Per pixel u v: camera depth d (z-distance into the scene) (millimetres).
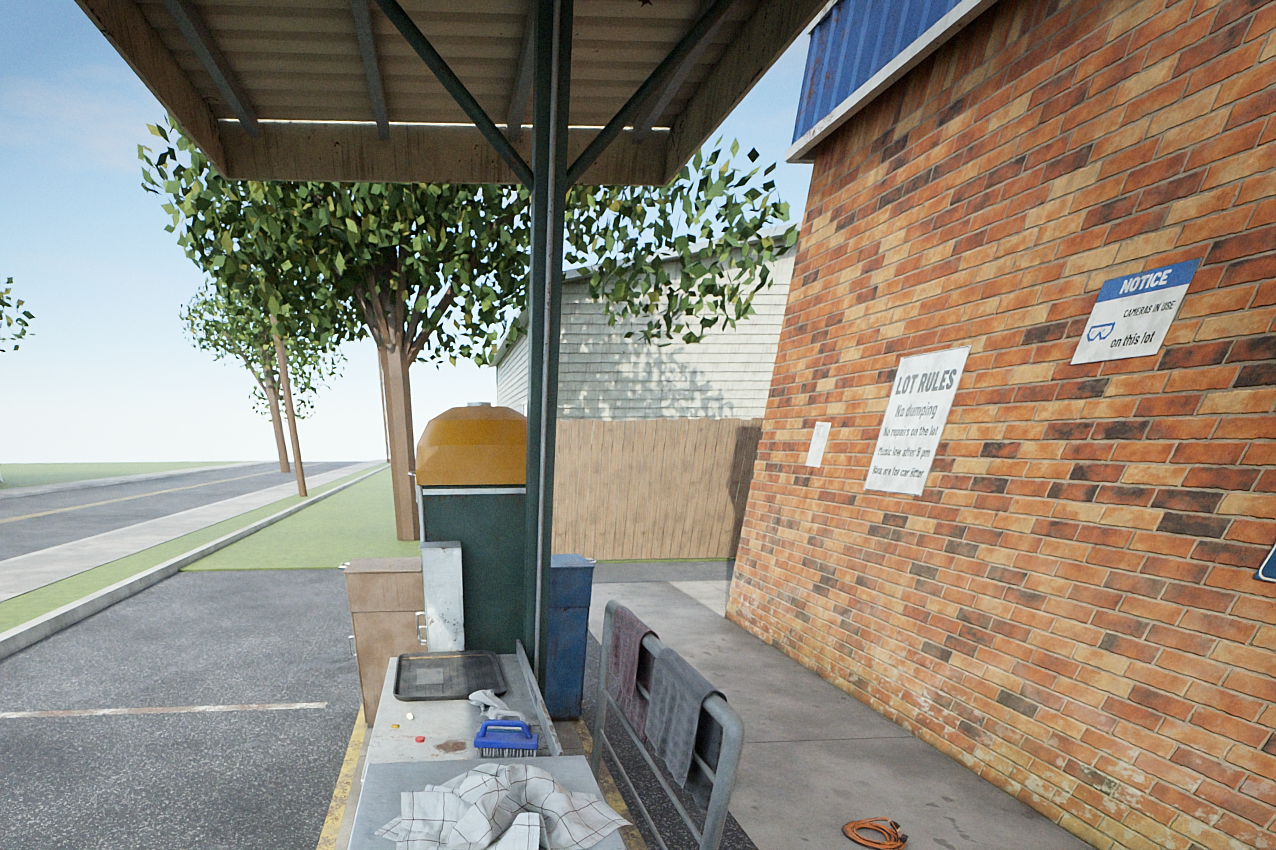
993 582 3172
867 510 4097
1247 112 2106
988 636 3216
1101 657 2660
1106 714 2650
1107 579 2622
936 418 3486
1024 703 3030
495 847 708
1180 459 2343
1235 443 2178
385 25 2187
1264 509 2109
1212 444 2243
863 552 4155
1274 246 2054
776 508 5225
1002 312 3053
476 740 1688
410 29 1558
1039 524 2912
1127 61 2460
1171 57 2314
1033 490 2934
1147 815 2510
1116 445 2563
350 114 2780
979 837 2810
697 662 5037
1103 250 2579
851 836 2801
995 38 3024
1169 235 2345
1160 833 2466
